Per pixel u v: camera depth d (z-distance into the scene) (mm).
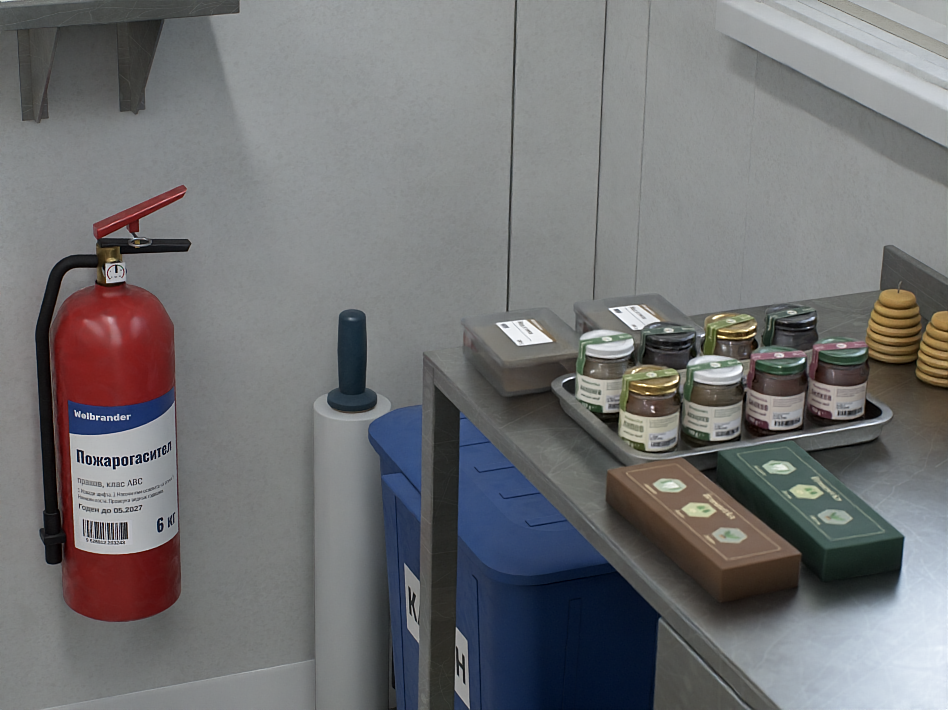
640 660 2542
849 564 1827
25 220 2821
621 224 3064
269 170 2920
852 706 1651
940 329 2186
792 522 1862
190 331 2960
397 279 3047
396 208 3008
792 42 2525
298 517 3122
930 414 2137
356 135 2949
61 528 2875
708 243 2838
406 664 2813
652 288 3001
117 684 3108
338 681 3040
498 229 3078
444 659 2361
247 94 2872
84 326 2741
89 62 2779
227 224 2925
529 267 3118
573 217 3115
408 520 2701
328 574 2987
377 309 3052
